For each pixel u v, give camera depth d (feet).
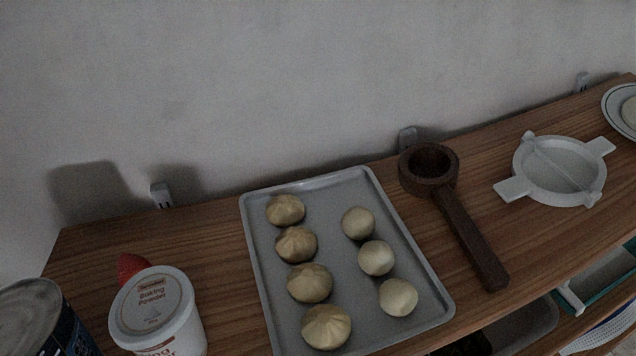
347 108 1.794
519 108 2.285
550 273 1.295
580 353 2.356
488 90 2.123
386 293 1.145
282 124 1.686
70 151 1.317
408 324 1.127
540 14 2.095
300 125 1.724
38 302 0.810
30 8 1.116
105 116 1.345
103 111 1.336
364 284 1.270
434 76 1.936
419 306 1.191
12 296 0.821
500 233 1.489
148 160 1.476
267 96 1.615
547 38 2.181
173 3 1.342
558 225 1.504
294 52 1.601
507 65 2.118
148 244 1.329
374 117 1.873
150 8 1.310
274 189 1.635
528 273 1.305
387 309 1.122
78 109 1.289
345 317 1.104
